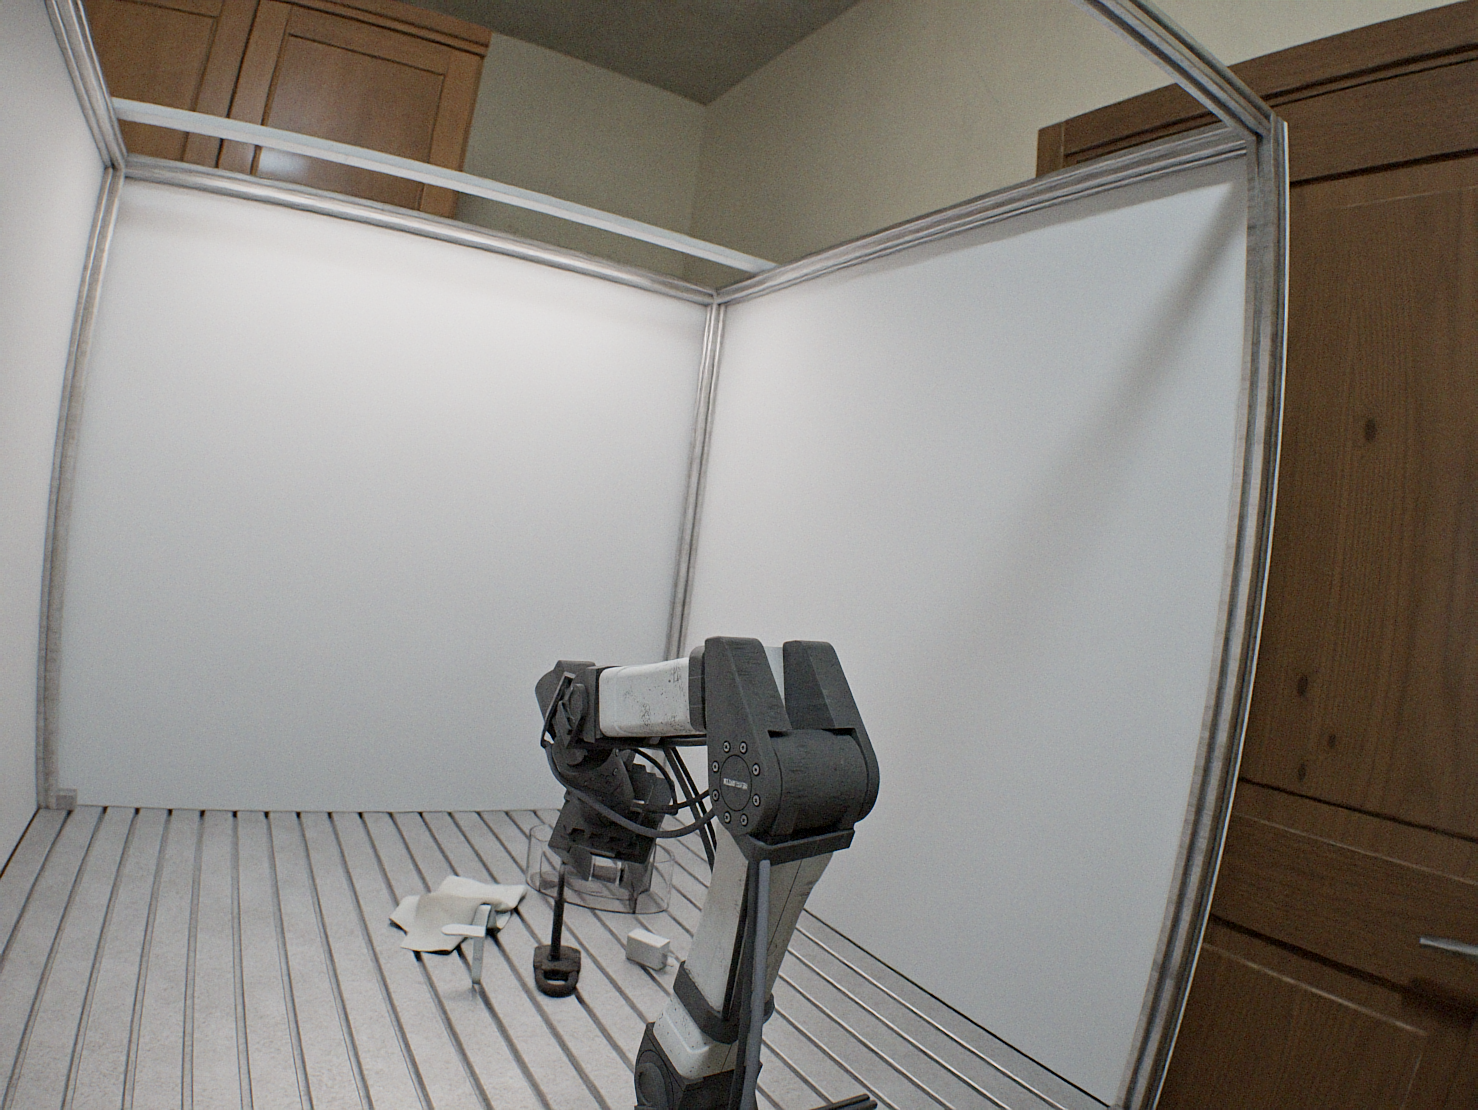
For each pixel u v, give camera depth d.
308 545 1.353
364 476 1.390
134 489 1.209
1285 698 0.976
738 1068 0.445
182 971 0.821
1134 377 0.880
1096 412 0.921
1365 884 0.849
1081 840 0.882
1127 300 0.892
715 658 0.545
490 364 1.480
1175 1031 0.745
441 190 1.581
